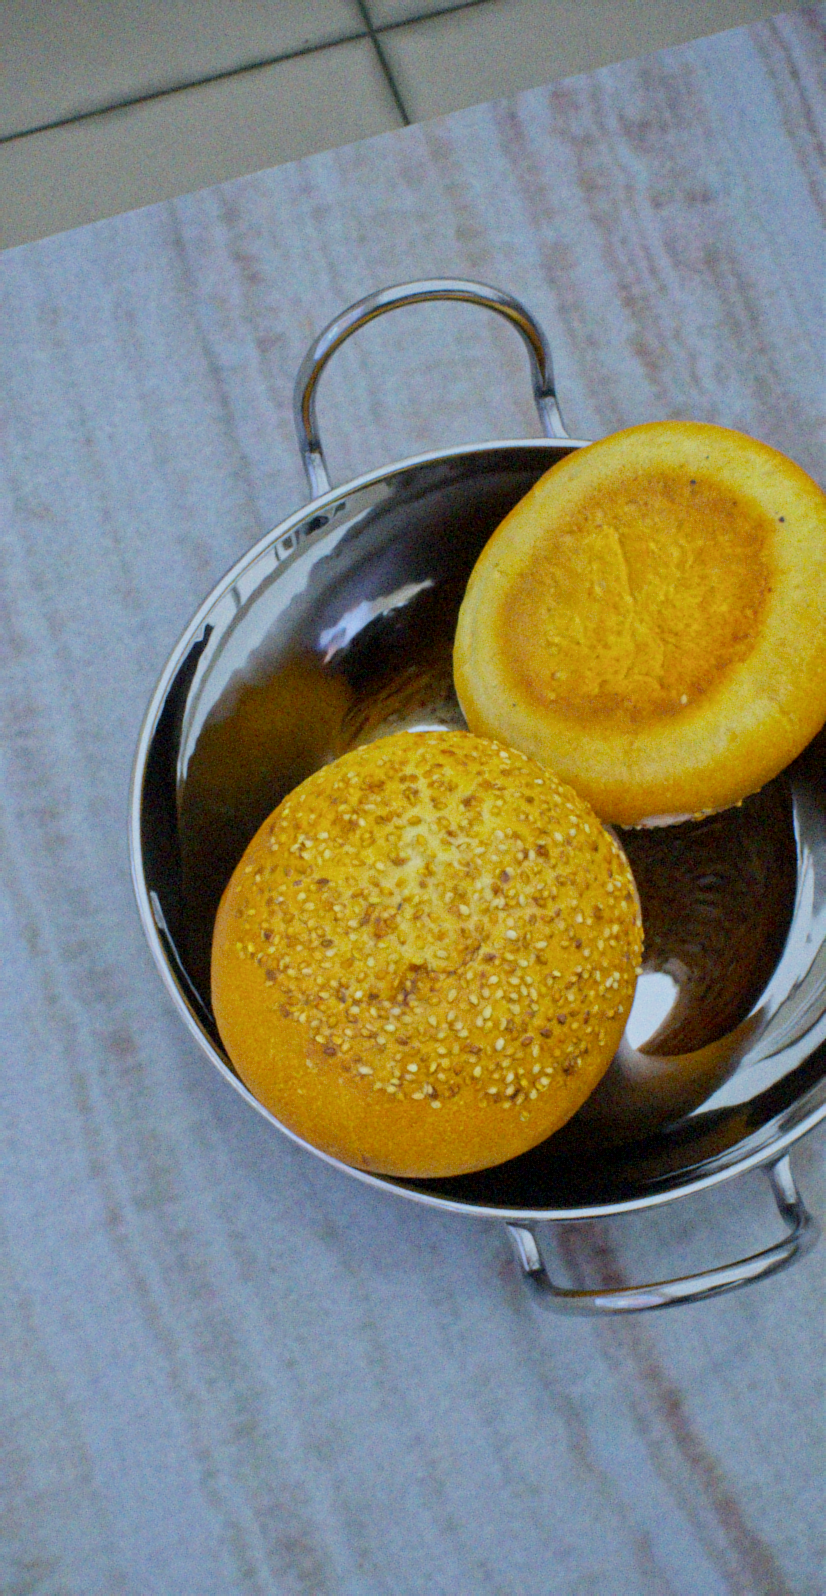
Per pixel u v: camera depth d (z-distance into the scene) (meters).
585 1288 0.521
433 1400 0.515
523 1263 0.482
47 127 1.602
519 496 0.542
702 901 0.544
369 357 0.586
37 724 0.560
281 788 0.546
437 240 0.594
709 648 0.494
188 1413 0.515
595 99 0.605
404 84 1.607
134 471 0.578
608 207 0.596
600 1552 0.505
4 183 1.592
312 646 0.546
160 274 0.593
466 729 0.557
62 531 0.574
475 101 1.602
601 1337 0.518
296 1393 0.516
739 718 0.489
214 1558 0.506
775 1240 0.523
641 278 0.590
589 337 0.586
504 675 0.506
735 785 0.494
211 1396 0.516
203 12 1.627
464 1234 0.525
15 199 1.588
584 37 1.614
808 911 0.535
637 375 0.583
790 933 0.536
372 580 0.546
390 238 0.595
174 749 0.523
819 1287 0.520
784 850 0.543
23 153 1.598
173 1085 0.535
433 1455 0.512
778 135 0.601
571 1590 0.503
